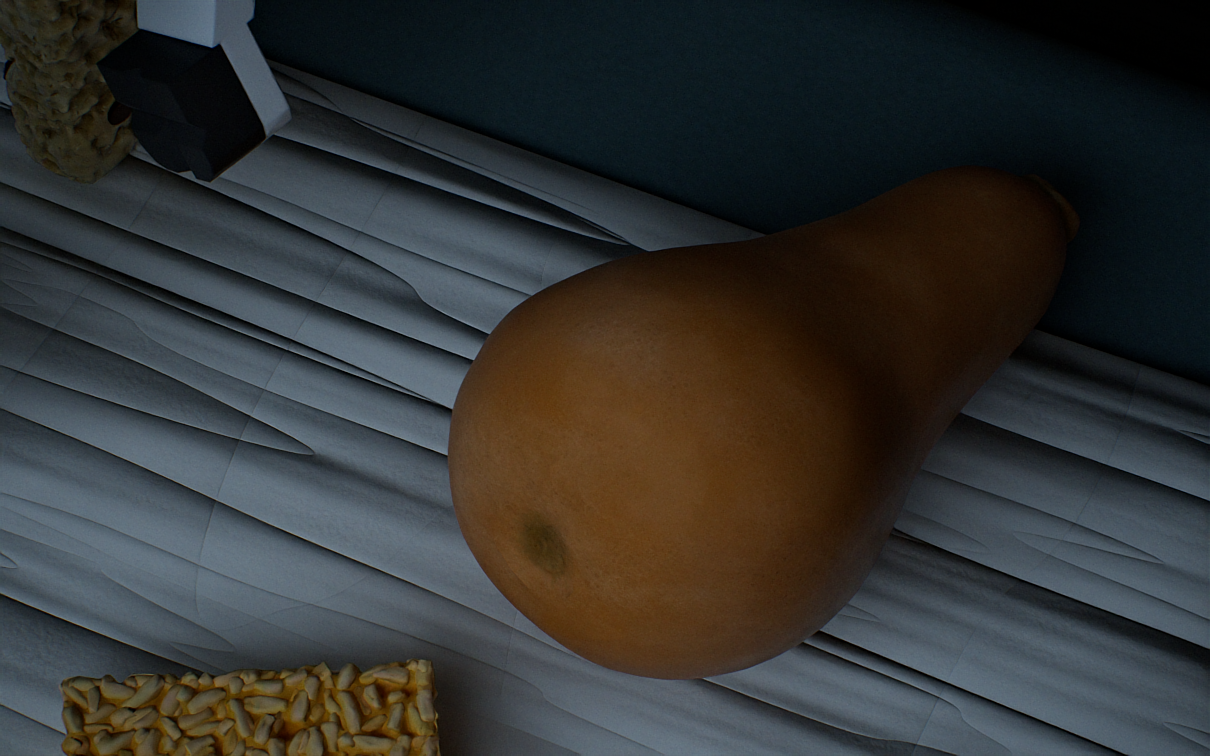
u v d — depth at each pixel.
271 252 0.549
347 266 0.549
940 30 0.584
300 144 0.560
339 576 0.521
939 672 0.518
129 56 0.439
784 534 0.466
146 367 0.537
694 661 0.479
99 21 0.516
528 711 0.512
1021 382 0.544
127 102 0.442
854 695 0.516
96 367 0.537
